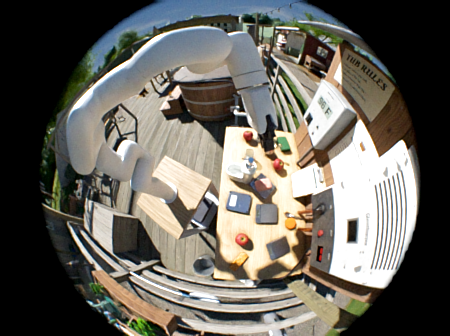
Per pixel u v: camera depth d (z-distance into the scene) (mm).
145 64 80
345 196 231
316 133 439
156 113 2224
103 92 81
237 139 808
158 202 655
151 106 2373
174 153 1792
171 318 266
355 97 191
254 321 819
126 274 554
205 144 1826
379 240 72
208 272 1086
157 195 525
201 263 1237
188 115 2097
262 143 307
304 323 589
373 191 127
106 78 68
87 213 864
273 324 281
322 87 312
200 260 1251
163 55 79
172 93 1851
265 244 576
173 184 694
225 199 670
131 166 332
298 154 762
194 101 1581
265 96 193
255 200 664
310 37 1797
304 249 547
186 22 1670
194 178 704
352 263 128
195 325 289
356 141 253
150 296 940
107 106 112
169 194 611
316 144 450
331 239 250
